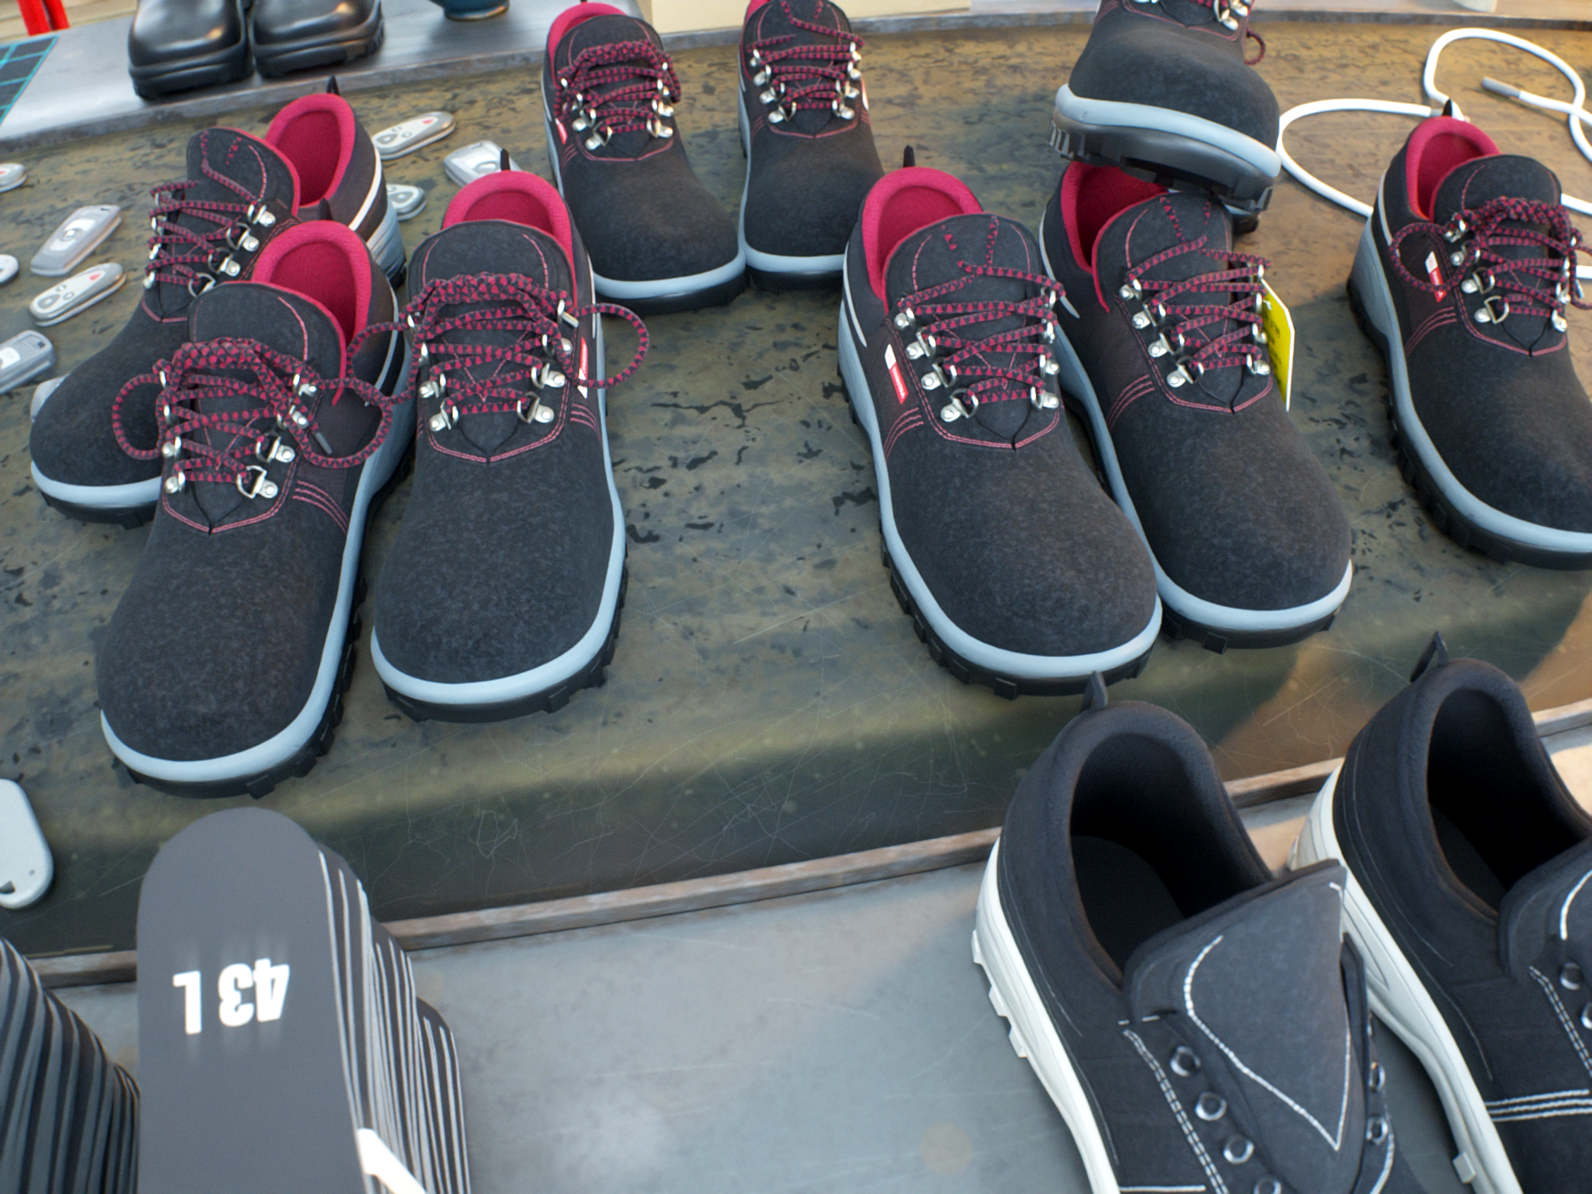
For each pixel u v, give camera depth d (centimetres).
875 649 61.1
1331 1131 34.7
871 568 64.7
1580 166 97.3
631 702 59.0
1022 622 54.5
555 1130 45.2
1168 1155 36.4
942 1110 45.7
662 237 74.4
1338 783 47.4
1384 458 70.5
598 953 50.3
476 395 58.5
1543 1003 37.6
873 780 56.0
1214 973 35.4
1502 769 46.7
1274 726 57.6
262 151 67.6
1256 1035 35.3
